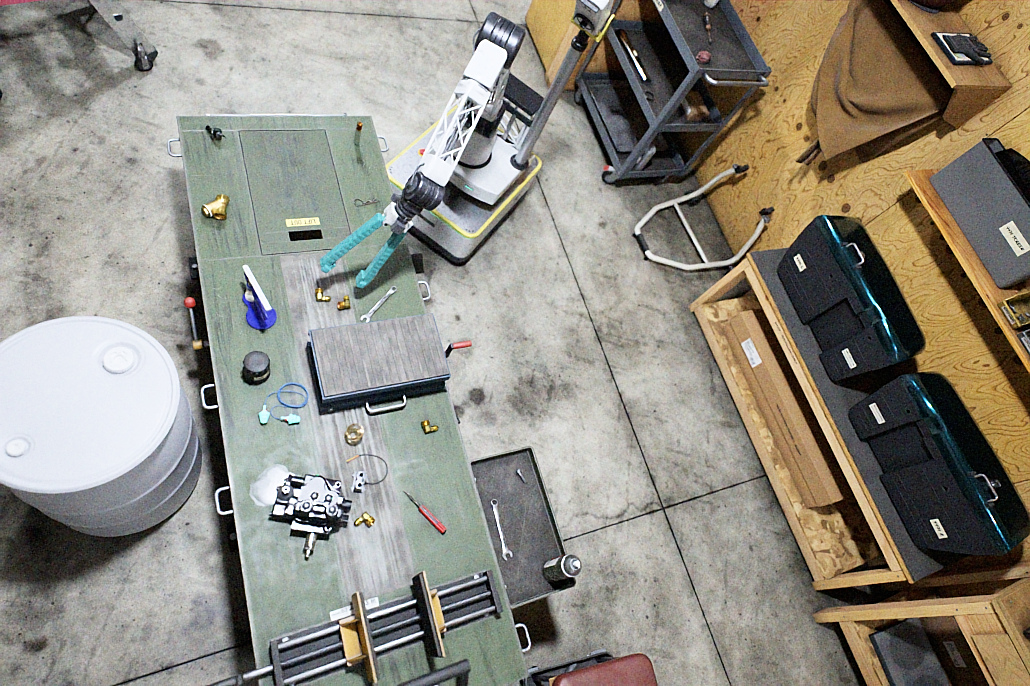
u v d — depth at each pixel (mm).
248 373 1892
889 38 2572
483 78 1839
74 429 1587
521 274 3154
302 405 1969
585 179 3591
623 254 3435
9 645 1921
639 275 3407
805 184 3197
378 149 2511
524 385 2886
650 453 2946
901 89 2558
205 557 2187
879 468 2636
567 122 3749
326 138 2452
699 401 3170
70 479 1538
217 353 1961
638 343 3204
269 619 1700
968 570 2691
